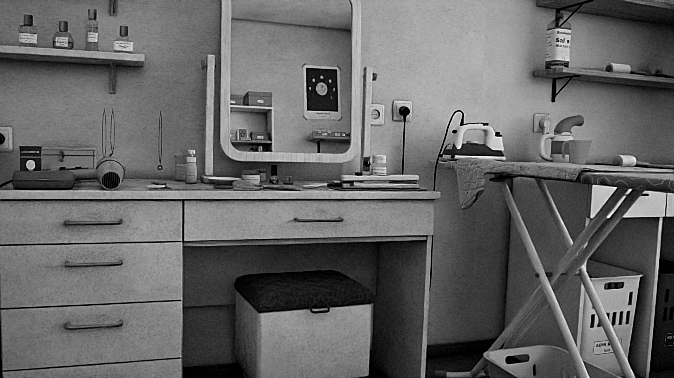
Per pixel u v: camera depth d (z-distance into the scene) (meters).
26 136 2.033
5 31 1.983
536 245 2.534
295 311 1.935
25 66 2.013
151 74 2.154
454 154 2.371
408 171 2.530
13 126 2.017
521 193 2.632
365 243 2.450
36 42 1.909
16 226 1.622
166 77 2.172
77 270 1.685
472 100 2.605
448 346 2.658
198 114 2.222
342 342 2.010
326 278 2.151
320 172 2.401
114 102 2.120
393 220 2.002
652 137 2.970
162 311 1.774
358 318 2.025
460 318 2.680
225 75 2.091
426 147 2.549
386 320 2.387
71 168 1.776
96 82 2.094
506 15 2.626
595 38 2.800
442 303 2.642
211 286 2.254
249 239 1.845
